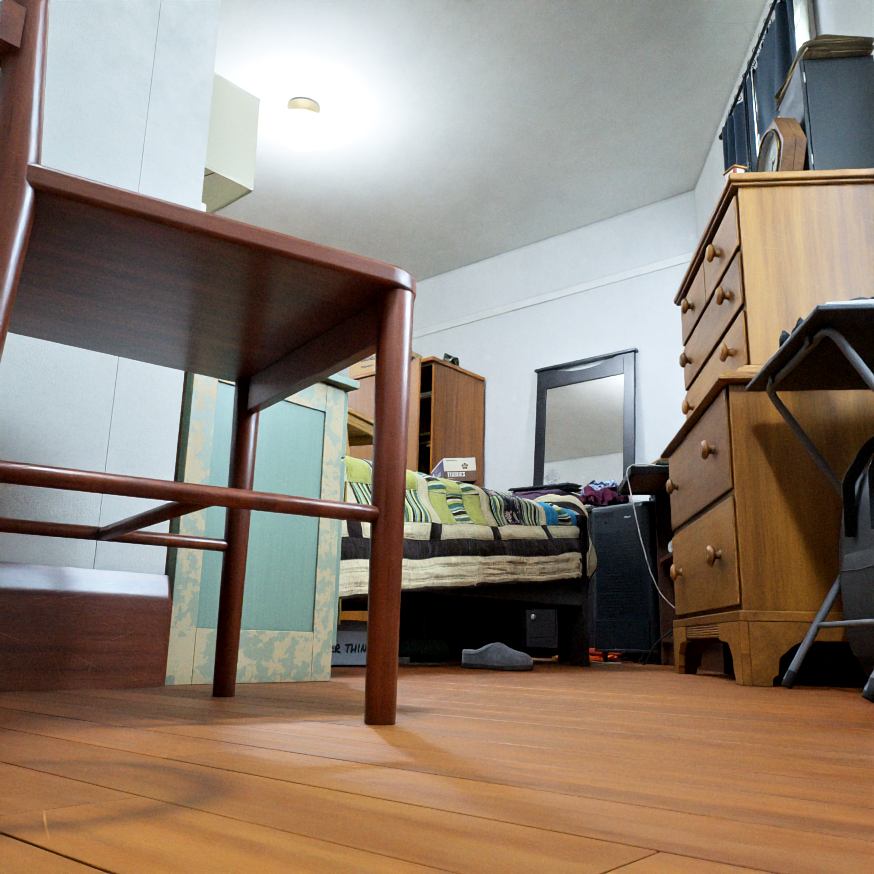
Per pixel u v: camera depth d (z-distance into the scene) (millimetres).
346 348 970
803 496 1934
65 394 1260
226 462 1492
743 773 541
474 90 4431
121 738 645
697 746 684
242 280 882
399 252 6298
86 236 794
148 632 1288
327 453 1678
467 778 494
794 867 309
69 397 1264
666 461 3644
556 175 5214
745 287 2093
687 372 2773
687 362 2723
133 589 1284
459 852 320
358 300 927
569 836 351
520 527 3009
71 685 1187
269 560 1535
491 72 4288
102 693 1128
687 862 313
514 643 3508
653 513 4015
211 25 1579
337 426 1709
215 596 1436
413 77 4340
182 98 1504
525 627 3528
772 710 1112
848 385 1882
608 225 5712
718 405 2083
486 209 5643
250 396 1193
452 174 5231
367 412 5992
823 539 1907
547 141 4864
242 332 1033
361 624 2558
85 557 1249
